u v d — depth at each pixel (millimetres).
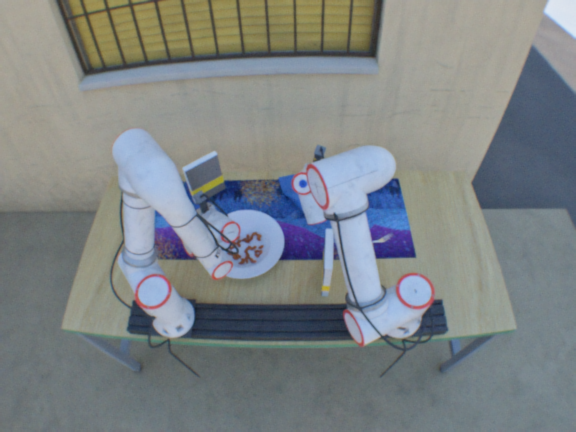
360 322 943
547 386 1589
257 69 1537
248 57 1595
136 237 982
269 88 1658
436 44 1425
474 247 1355
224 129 1864
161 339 1179
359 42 1572
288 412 1648
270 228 1396
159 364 1806
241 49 1618
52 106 1697
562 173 2816
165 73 1553
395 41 1433
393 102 1698
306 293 1275
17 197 2347
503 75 1509
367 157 845
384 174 855
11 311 1971
